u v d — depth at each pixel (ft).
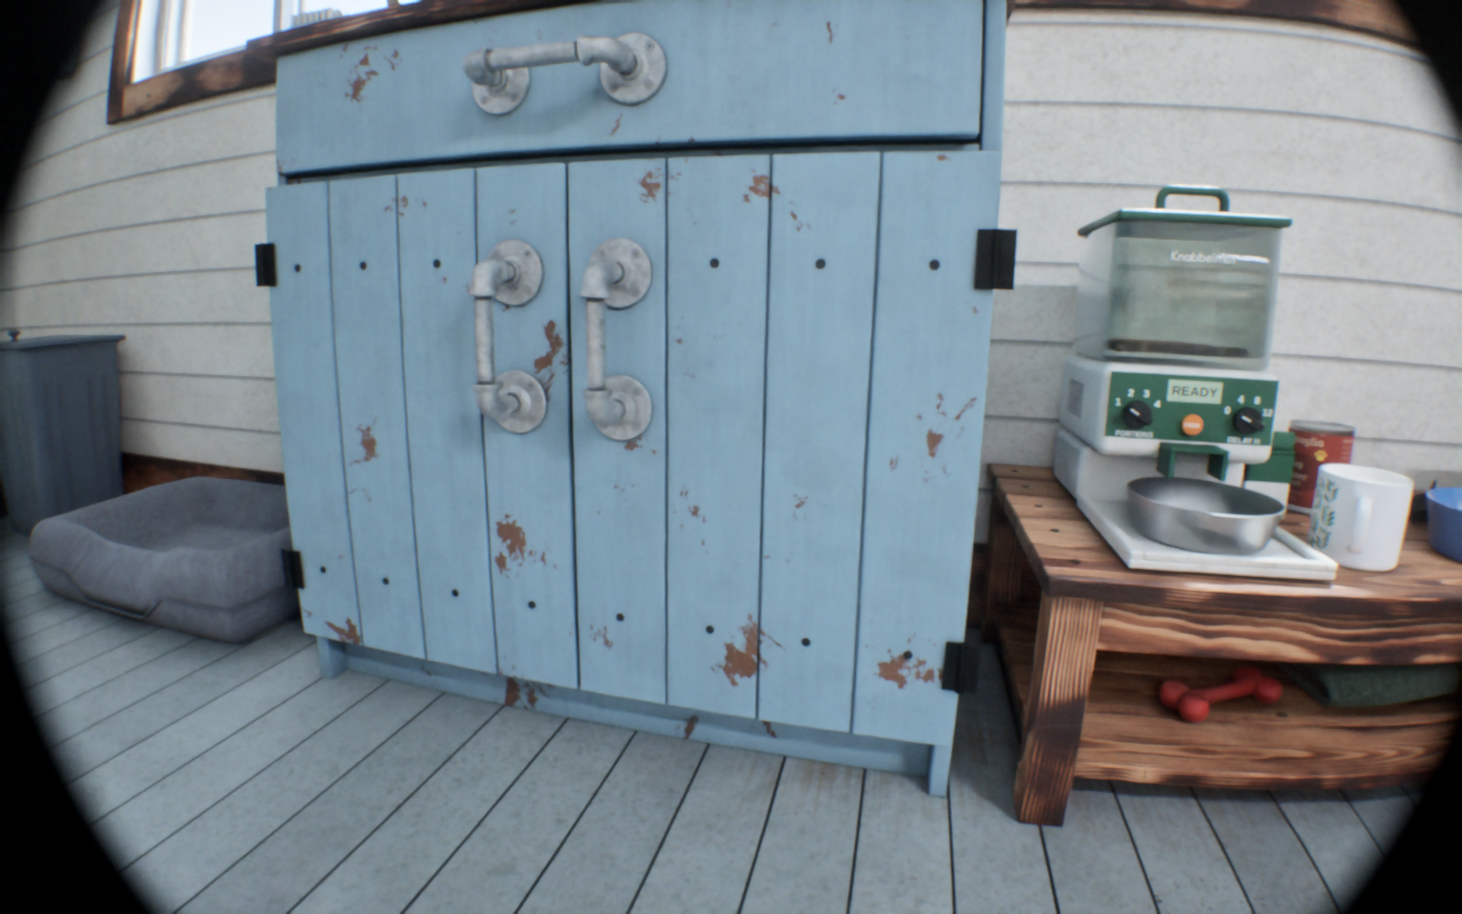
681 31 1.921
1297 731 2.099
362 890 1.698
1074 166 3.014
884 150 1.913
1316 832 1.866
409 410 2.350
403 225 2.238
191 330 4.423
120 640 2.868
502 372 2.238
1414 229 2.674
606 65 1.971
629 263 2.051
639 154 2.079
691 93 1.945
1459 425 2.743
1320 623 1.764
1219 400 2.174
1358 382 2.852
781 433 2.050
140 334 4.571
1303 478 2.447
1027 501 2.623
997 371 3.244
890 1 1.778
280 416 2.503
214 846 1.756
